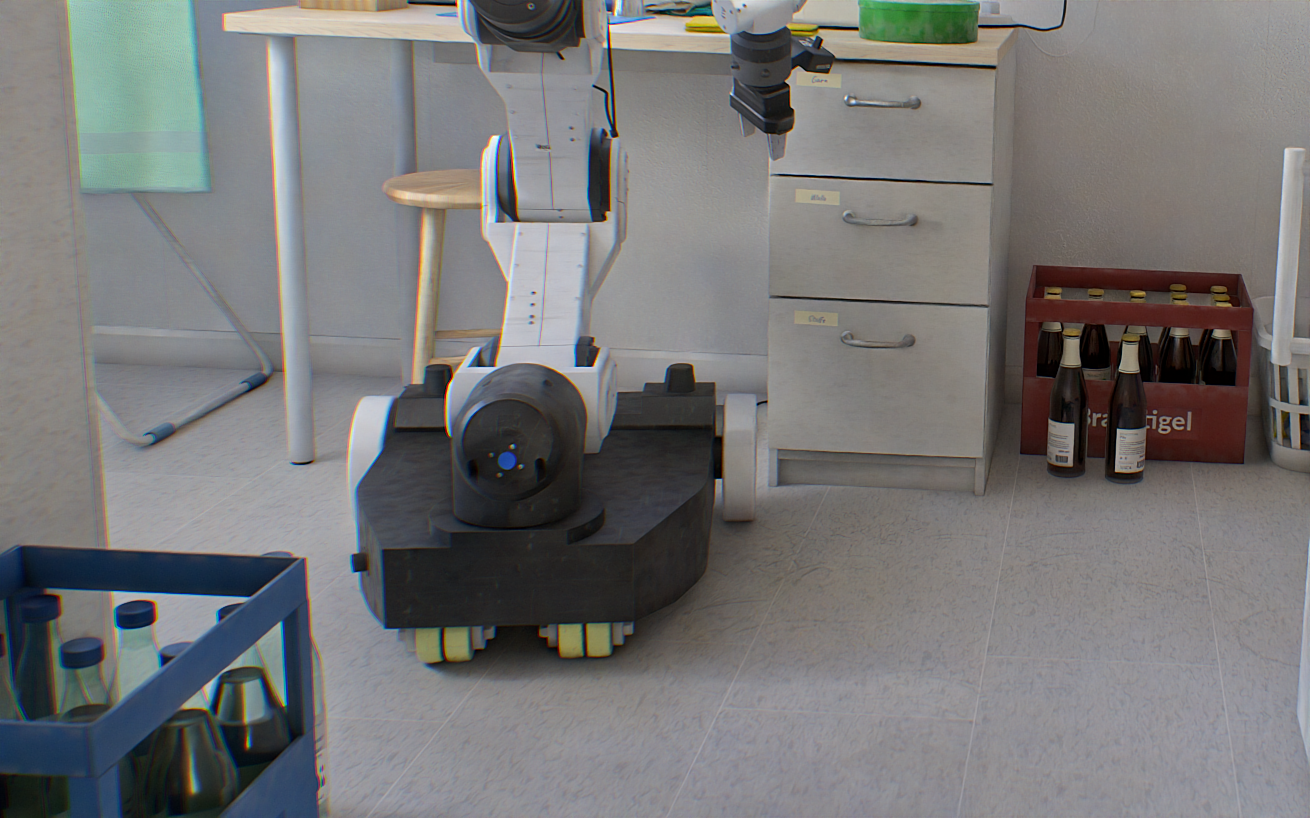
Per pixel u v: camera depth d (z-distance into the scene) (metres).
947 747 2.034
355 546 2.568
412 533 2.164
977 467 2.895
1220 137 3.357
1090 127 3.355
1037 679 2.224
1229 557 2.677
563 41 2.309
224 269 3.431
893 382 2.849
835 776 1.955
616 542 2.164
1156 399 3.112
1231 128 3.353
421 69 3.347
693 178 3.384
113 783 1.321
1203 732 2.099
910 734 2.062
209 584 1.634
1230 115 3.348
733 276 3.423
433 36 2.720
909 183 2.782
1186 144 3.360
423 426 2.564
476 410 2.115
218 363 3.456
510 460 2.110
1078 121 3.353
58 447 1.720
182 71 2.896
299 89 3.357
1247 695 2.204
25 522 1.672
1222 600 2.507
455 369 3.453
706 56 3.281
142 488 2.770
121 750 1.330
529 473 2.118
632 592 2.176
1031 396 3.113
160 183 2.937
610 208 2.567
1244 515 2.868
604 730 2.039
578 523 2.167
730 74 3.287
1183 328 3.188
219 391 3.307
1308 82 3.333
